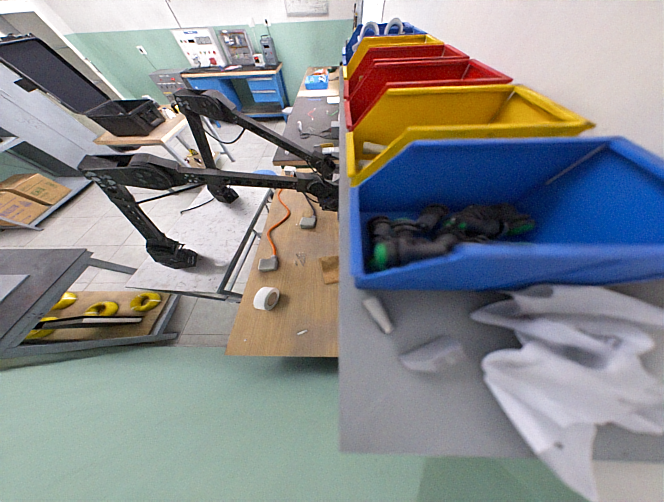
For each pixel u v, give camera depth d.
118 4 2.338
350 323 0.154
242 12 2.393
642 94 0.129
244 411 0.379
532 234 0.183
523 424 0.102
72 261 0.790
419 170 0.159
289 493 0.202
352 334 0.149
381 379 0.131
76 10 2.386
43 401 0.417
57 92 1.309
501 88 0.195
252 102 3.393
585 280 0.115
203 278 0.700
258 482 0.216
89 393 0.462
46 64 1.273
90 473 0.226
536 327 0.117
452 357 0.108
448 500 0.196
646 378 0.081
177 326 1.362
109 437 0.294
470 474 0.229
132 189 2.353
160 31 2.557
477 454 0.109
